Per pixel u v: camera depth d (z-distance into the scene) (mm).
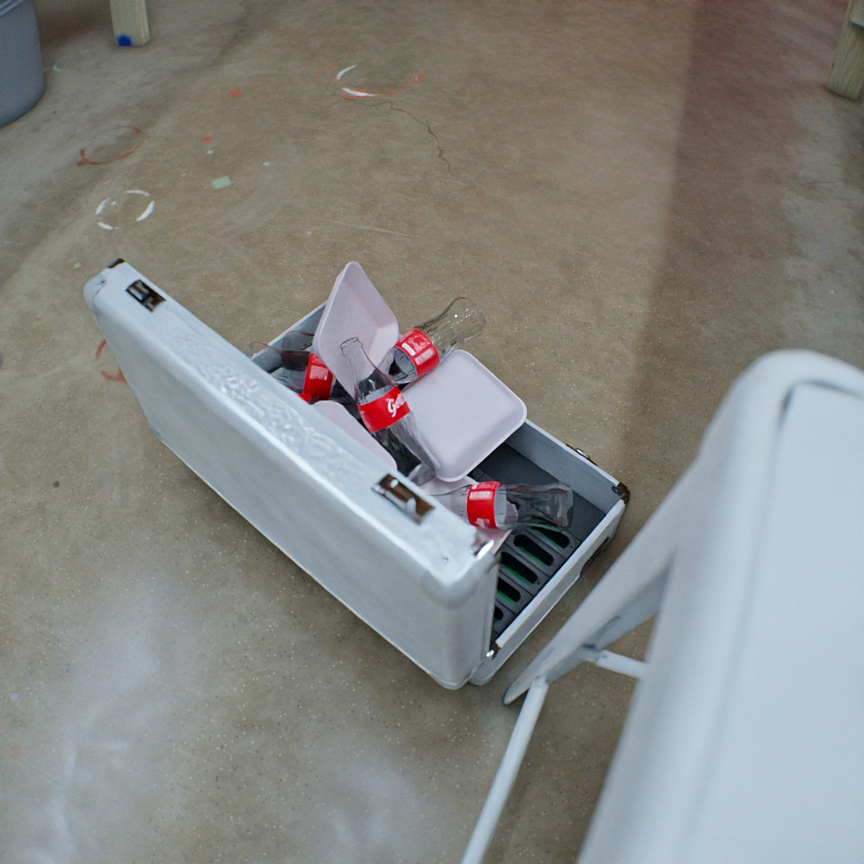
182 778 782
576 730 838
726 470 286
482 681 845
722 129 1560
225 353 650
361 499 580
